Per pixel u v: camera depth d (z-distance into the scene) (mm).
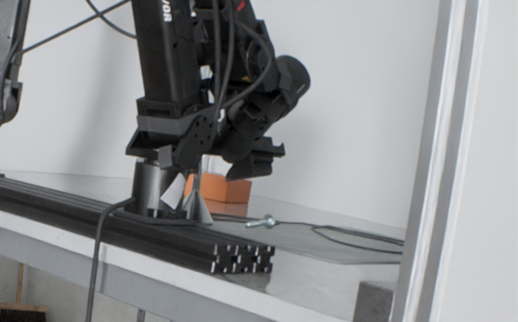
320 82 1947
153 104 1014
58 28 1915
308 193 1994
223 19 1021
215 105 1026
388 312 735
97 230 998
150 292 991
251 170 1247
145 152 1030
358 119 1871
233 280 895
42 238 1139
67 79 1963
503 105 683
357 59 1862
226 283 884
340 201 1923
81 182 1848
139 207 1027
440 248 689
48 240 1128
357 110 1871
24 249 1192
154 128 1026
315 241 1314
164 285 972
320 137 1957
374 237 1464
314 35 1951
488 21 644
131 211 1039
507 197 718
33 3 1862
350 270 1079
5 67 1307
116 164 2101
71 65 1959
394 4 1773
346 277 1017
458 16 669
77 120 2006
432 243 695
